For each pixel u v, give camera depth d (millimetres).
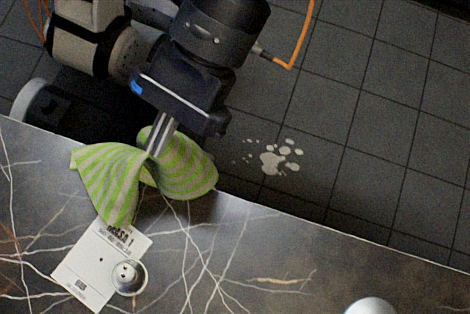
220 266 766
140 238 771
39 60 1878
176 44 627
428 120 1858
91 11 1140
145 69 650
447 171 1804
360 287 763
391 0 2007
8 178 792
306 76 1890
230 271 764
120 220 737
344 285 763
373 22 1971
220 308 748
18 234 767
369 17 1977
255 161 1790
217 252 772
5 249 760
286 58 1909
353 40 1943
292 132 1825
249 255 772
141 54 1323
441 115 1867
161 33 1541
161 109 640
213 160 1677
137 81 639
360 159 1805
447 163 1812
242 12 573
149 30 1534
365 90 1884
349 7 1987
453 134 1846
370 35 1953
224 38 584
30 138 813
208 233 779
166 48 620
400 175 1793
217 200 794
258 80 1878
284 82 1880
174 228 780
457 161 1816
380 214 1750
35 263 756
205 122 628
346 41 1940
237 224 785
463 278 770
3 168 797
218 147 1800
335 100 1867
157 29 1655
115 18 1185
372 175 1790
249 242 778
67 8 1136
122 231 774
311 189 1768
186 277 759
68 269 755
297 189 1766
